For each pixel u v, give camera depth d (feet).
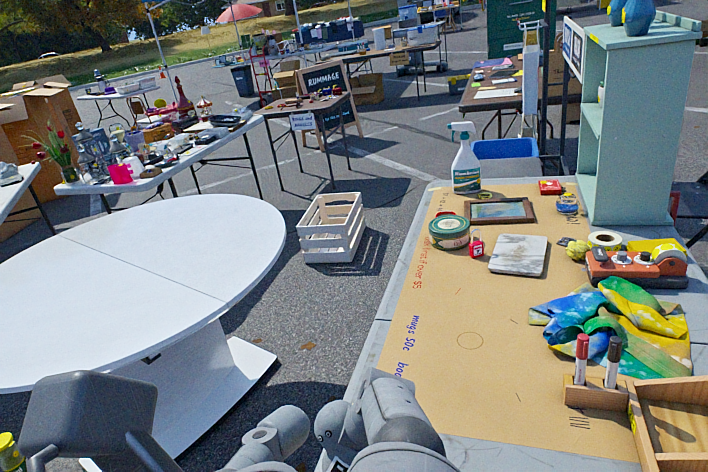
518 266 3.925
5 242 13.908
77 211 15.449
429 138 16.133
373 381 0.644
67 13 96.841
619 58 3.700
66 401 0.332
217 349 6.551
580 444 2.446
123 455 0.359
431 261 4.329
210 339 6.406
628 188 4.152
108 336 4.002
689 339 2.957
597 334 3.019
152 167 9.334
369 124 19.404
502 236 4.420
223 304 4.150
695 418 2.426
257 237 5.310
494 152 8.125
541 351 3.083
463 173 5.438
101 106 43.075
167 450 5.737
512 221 4.711
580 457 2.383
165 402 5.914
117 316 4.274
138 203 15.108
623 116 3.889
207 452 5.738
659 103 3.761
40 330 4.283
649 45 3.597
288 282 9.051
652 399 2.566
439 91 23.079
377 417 0.521
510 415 2.678
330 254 9.325
